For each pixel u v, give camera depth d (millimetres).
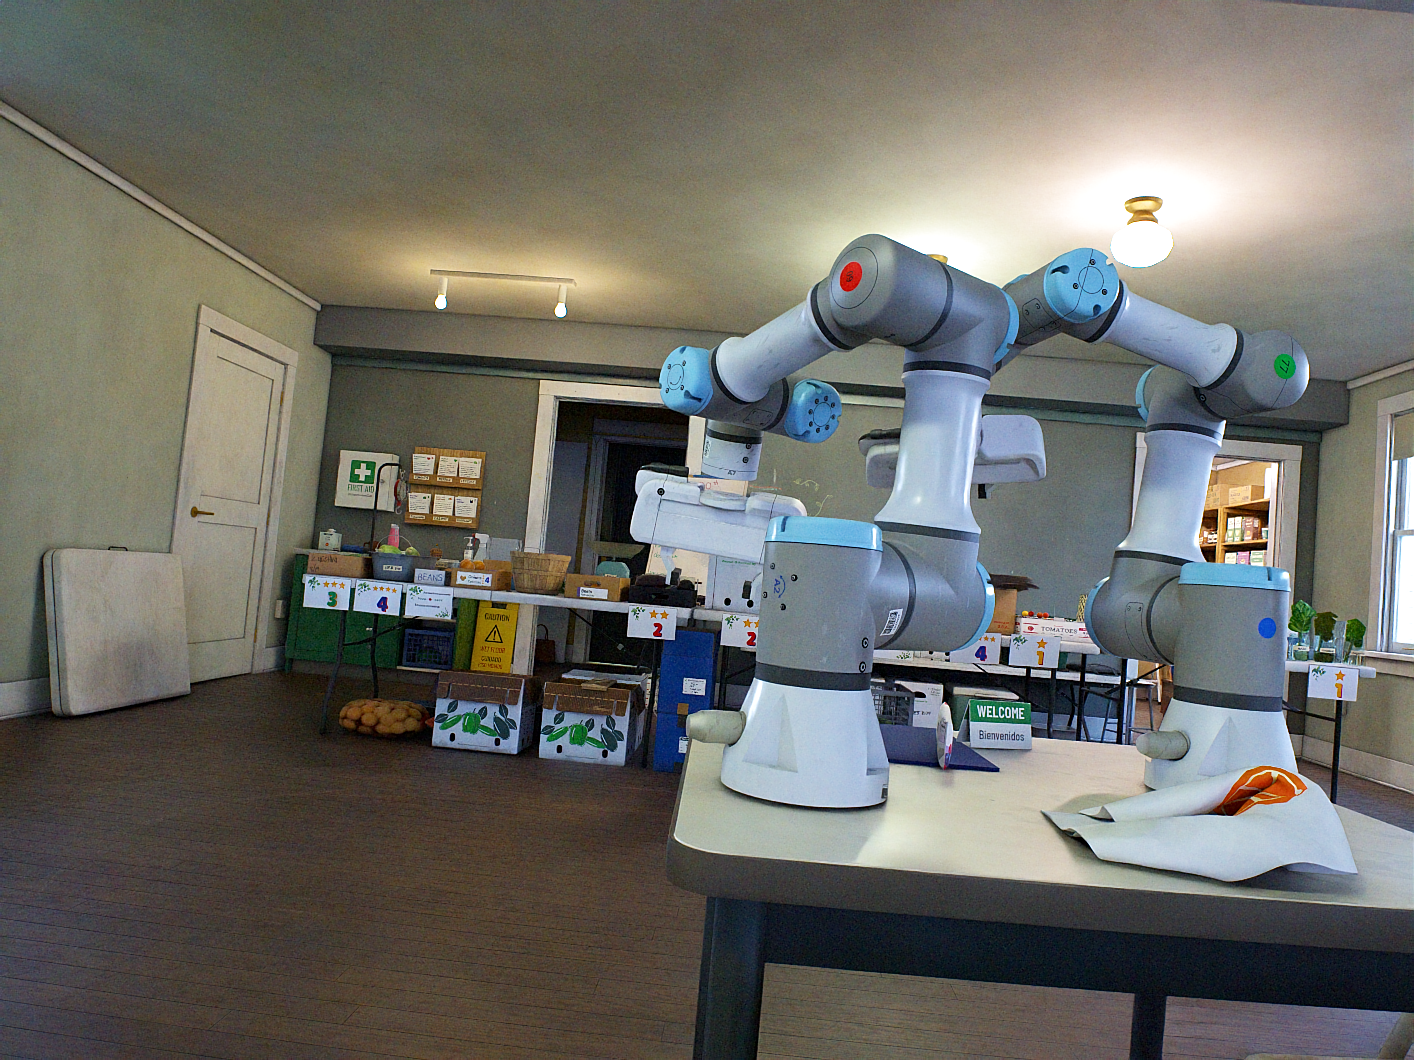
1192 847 568
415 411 6810
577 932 2281
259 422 5963
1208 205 3750
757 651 726
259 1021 1706
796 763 669
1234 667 806
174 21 3035
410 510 6708
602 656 8792
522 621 6663
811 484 6639
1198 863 563
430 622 6672
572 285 5513
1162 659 906
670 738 4242
